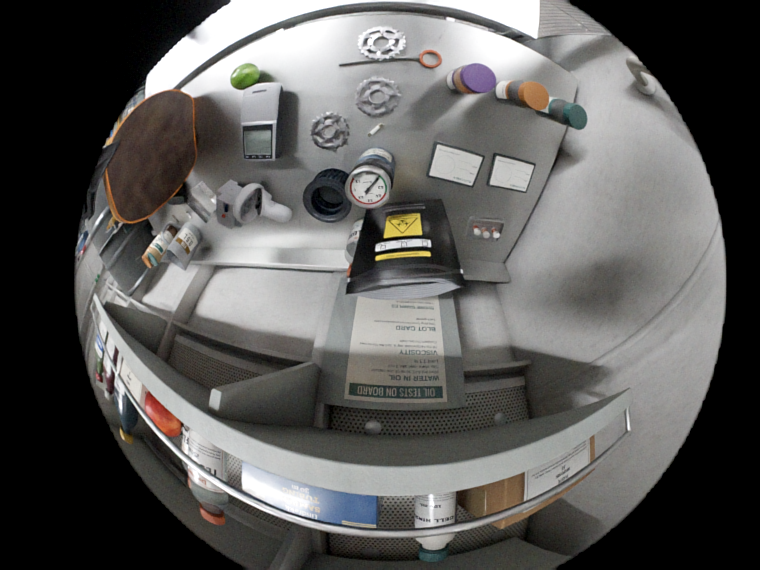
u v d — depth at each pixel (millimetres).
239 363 334
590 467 53
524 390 357
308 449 86
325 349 350
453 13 87
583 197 235
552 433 83
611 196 171
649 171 80
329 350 350
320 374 318
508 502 74
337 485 63
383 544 130
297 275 549
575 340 254
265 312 460
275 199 361
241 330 415
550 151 260
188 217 351
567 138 234
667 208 66
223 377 304
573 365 245
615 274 180
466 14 81
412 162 317
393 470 73
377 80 198
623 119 84
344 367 333
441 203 359
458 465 75
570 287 282
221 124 199
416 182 347
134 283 293
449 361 356
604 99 98
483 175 326
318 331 377
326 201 374
